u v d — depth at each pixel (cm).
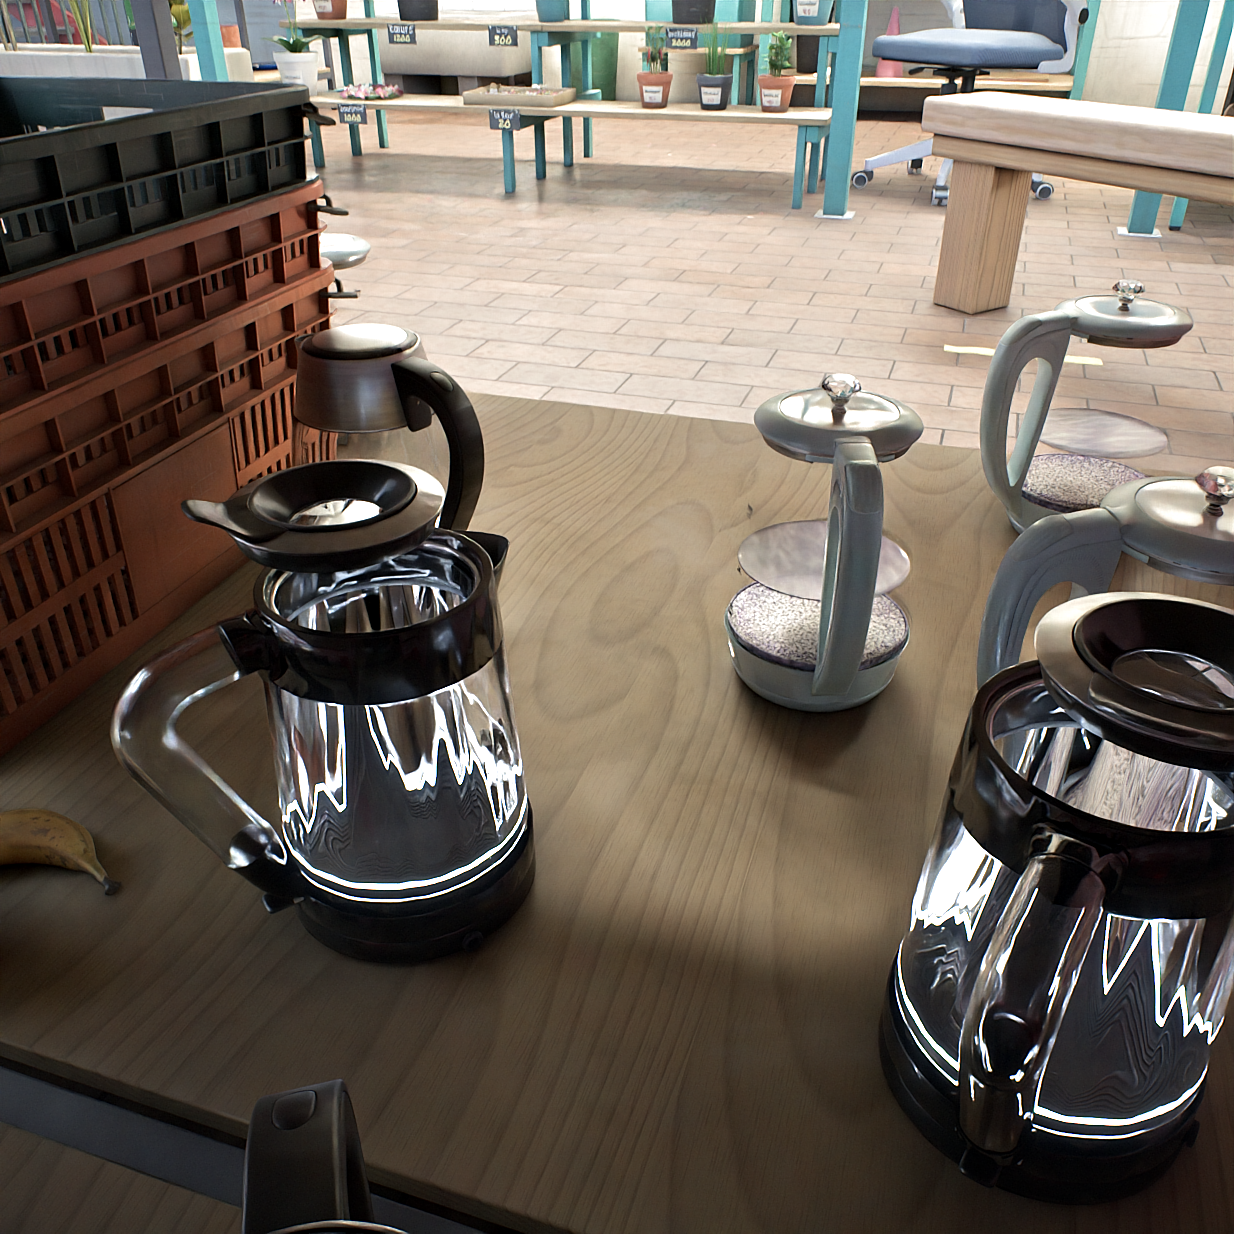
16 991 64.3
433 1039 61.3
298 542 51.4
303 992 64.2
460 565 65.2
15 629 81.6
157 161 87.3
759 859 73.5
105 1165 55.0
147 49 143.4
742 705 88.6
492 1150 55.6
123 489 89.9
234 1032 61.8
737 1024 62.1
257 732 85.8
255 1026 62.1
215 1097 58.2
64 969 65.7
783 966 65.7
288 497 56.9
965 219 247.4
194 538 100.5
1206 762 38.8
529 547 112.7
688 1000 63.5
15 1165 55.0
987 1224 52.2
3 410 75.6
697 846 74.6
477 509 120.5
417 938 64.6
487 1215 53.8
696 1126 56.7
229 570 107.0
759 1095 58.2
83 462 84.9
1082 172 218.3
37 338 77.3
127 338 87.4
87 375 82.0
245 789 79.9
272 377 107.1
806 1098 58.0
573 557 110.7
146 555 94.4
